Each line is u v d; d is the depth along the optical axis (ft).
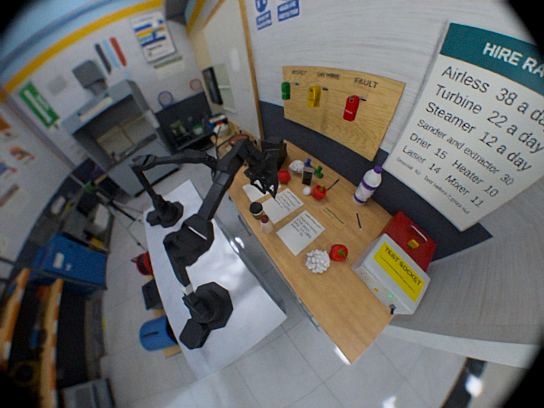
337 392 1.908
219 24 2.526
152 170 7.543
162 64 5.482
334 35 1.215
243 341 1.314
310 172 2.412
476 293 0.520
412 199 1.581
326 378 2.229
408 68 0.837
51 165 3.785
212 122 6.855
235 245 4.719
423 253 1.303
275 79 2.743
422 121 1.005
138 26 3.317
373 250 1.412
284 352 2.880
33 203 2.450
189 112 8.585
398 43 0.747
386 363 2.052
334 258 1.659
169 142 9.105
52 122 3.067
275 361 2.740
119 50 3.593
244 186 2.900
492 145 0.449
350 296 1.473
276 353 2.885
